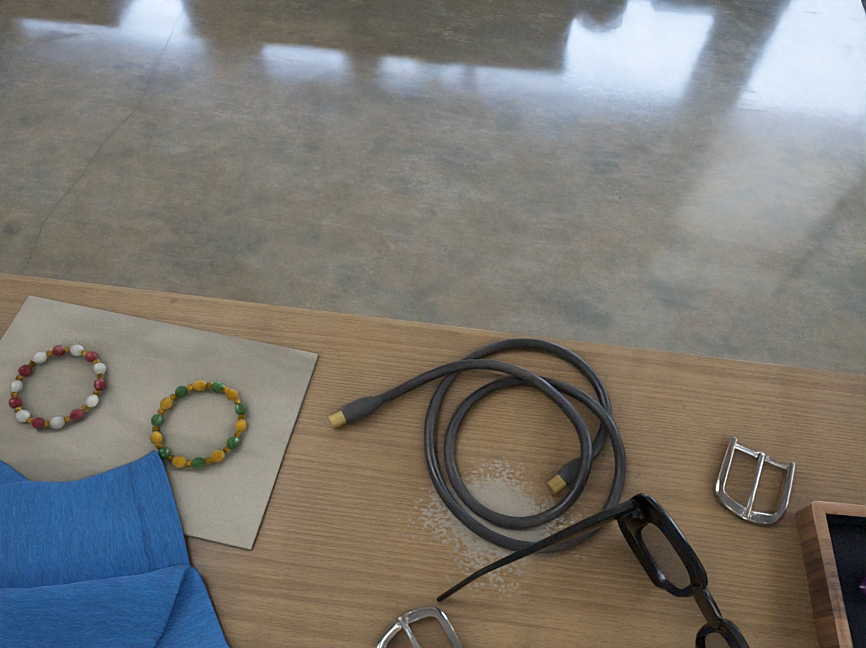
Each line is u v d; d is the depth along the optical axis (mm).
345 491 469
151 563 433
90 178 1606
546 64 1861
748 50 1915
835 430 502
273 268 1487
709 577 446
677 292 1483
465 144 1696
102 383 494
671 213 1598
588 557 450
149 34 1881
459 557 448
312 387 508
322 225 1552
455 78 1821
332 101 1763
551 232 1559
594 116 1760
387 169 1646
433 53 1872
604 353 530
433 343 531
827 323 1452
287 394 502
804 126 1762
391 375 515
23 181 1595
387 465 479
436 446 487
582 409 505
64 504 443
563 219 1580
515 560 407
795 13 2009
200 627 414
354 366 518
